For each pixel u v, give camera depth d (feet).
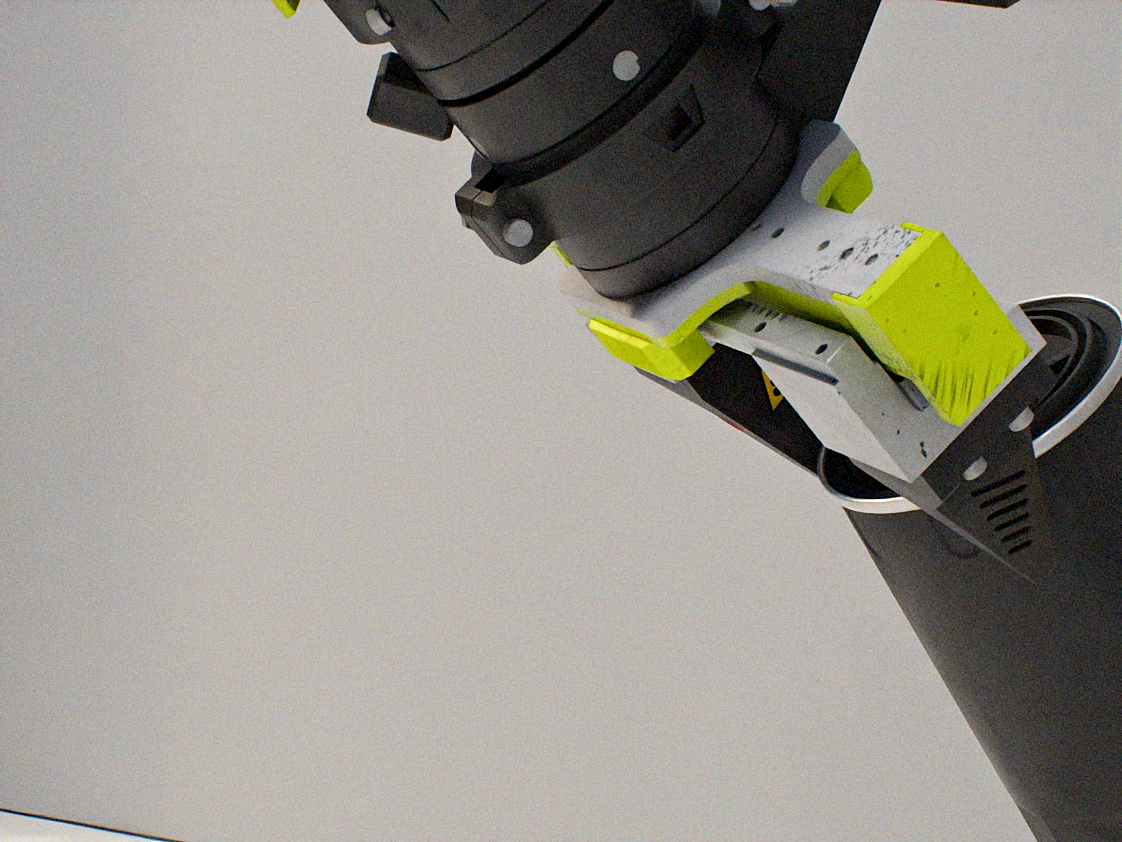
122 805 3.853
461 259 3.472
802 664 3.338
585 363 3.413
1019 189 3.125
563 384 3.432
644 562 3.417
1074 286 3.112
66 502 3.819
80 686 3.856
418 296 3.509
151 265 3.693
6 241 3.800
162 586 3.764
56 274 3.769
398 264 3.516
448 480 3.529
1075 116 3.082
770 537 3.332
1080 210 3.096
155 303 3.700
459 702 3.572
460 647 3.558
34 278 3.787
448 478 3.529
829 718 3.332
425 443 3.537
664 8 2.023
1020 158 3.119
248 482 3.673
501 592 3.518
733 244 2.061
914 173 3.179
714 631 3.386
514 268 3.439
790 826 3.378
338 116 3.524
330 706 3.666
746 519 3.343
